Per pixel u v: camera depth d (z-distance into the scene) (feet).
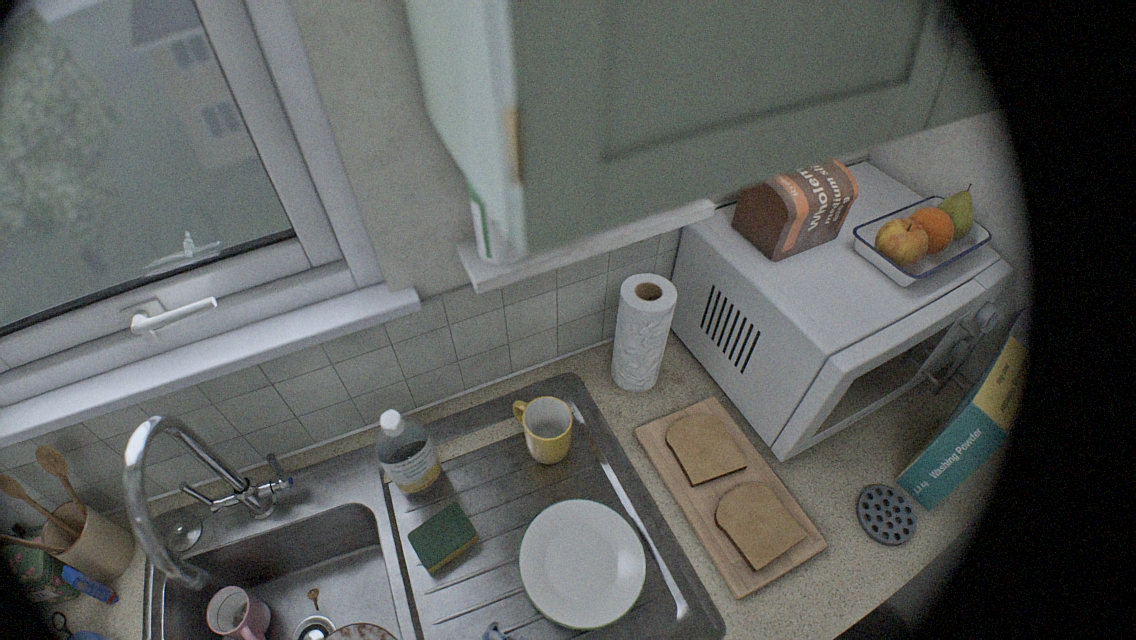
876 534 2.104
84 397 2.104
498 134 0.995
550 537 2.373
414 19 1.465
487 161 1.153
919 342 2.052
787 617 1.960
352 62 1.642
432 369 2.819
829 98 1.157
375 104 1.765
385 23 1.595
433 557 2.291
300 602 2.762
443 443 2.839
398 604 2.227
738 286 2.394
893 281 2.164
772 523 2.185
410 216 2.130
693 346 2.986
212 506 2.472
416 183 2.034
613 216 1.147
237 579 2.767
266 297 2.268
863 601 1.928
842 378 1.902
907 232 2.073
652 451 2.588
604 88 0.917
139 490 1.571
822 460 2.459
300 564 2.871
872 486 2.277
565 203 1.070
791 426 2.287
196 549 2.499
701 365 3.010
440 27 1.179
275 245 2.240
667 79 0.977
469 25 0.945
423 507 2.590
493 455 2.762
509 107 0.871
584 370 3.092
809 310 2.112
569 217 1.101
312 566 2.912
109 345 2.139
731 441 2.521
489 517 2.511
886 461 2.384
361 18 1.559
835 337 1.988
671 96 1.008
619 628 2.061
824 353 1.953
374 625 2.584
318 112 1.808
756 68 1.031
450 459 2.766
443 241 2.280
